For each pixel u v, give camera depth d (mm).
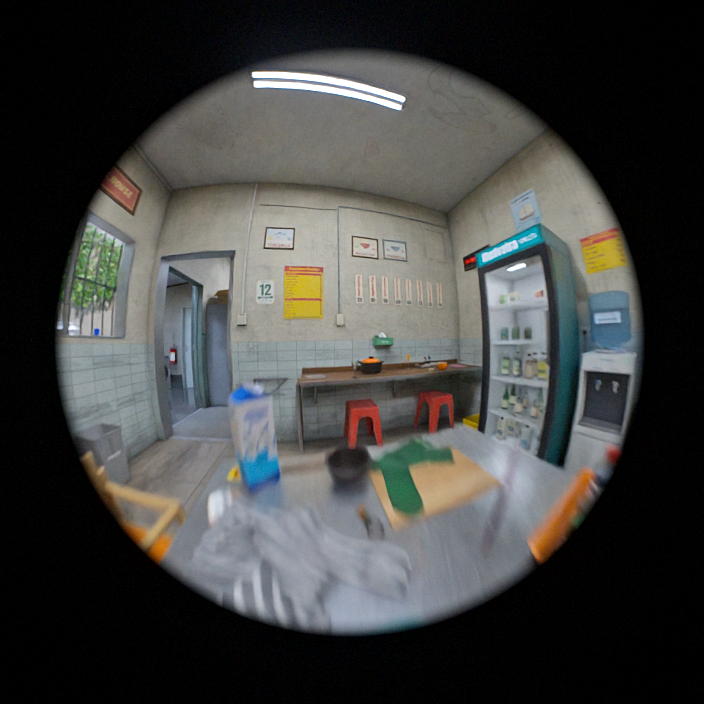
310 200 1820
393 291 2042
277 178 1663
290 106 882
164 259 1489
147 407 1323
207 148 1079
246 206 1653
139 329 1289
